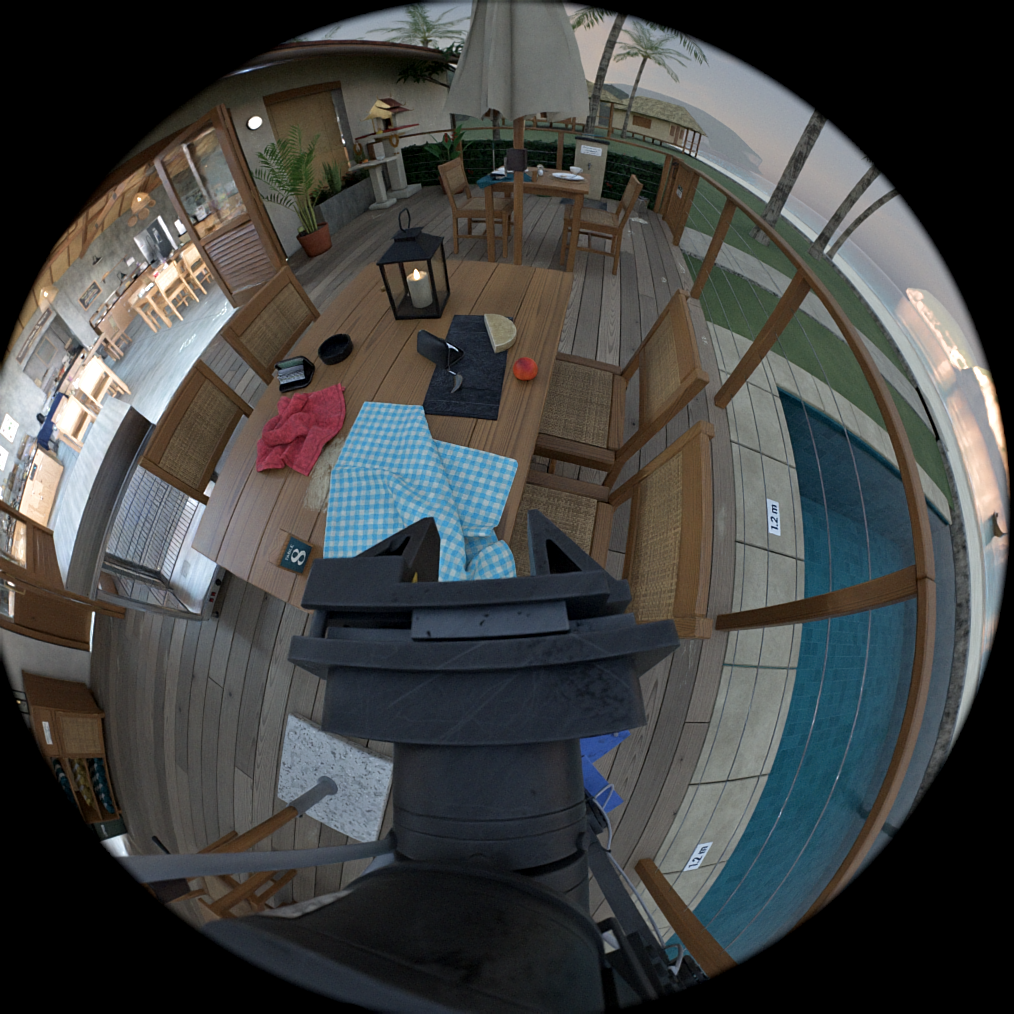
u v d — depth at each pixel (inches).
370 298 35.29
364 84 51.65
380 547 4.44
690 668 45.39
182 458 29.56
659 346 32.77
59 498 67.55
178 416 27.40
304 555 22.84
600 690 2.67
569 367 44.56
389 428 27.43
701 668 45.18
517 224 50.12
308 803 29.38
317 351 32.09
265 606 50.82
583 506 37.16
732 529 53.44
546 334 31.22
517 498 24.93
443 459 26.16
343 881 29.84
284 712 43.97
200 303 102.50
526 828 1.99
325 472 26.30
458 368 29.49
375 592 3.35
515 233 52.42
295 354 32.33
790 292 31.07
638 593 25.38
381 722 2.57
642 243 93.96
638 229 100.24
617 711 2.51
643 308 75.92
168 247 143.48
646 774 39.25
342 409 28.42
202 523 25.07
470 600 3.24
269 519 25.09
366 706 2.67
